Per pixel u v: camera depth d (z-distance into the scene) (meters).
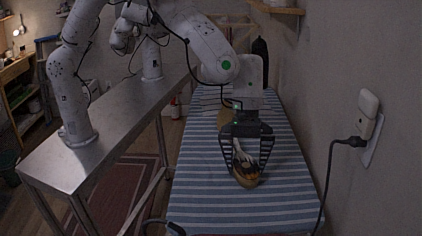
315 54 0.703
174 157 2.162
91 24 0.615
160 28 1.128
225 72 0.534
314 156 0.731
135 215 1.428
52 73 0.624
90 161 0.687
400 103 0.313
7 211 1.470
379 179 0.369
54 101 2.778
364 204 0.412
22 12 2.199
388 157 0.346
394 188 0.318
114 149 0.754
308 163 0.786
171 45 2.433
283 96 1.142
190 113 0.984
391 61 0.330
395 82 0.324
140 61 2.520
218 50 0.524
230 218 0.548
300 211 0.549
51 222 0.764
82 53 0.727
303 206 0.562
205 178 0.669
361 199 0.427
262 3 0.909
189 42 0.528
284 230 0.508
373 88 0.397
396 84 0.322
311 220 0.521
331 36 0.573
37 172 0.631
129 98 1.058
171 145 2.316
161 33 1.240
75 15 0.572
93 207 1.632
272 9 0.755
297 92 0.916
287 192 0.608
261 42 1.064
